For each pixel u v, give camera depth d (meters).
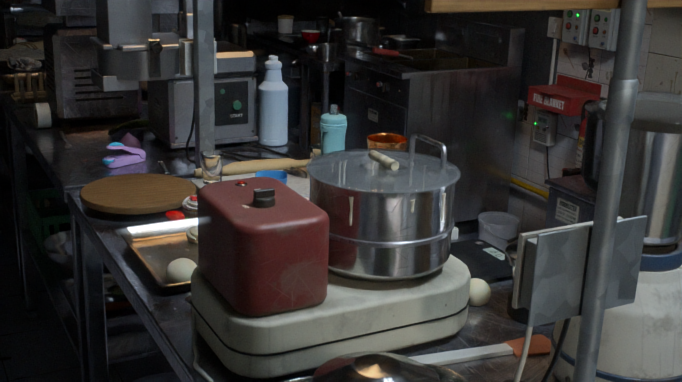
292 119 5.733
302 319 1.167
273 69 2.358
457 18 4.141
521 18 3.968
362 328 1.219
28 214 3.054
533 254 0.928
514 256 1.370
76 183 2.023
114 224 1.767
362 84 3.992
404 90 3.670
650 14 3.301
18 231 3.193
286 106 2.395
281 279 1.149
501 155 3.977
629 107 0.873
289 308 1.171
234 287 1.151
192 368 1.218
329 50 4.163
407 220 1.221
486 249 1.652
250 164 2.097
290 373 1.184
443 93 3.722
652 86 3.331
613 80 0.872
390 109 3.790
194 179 2.086
